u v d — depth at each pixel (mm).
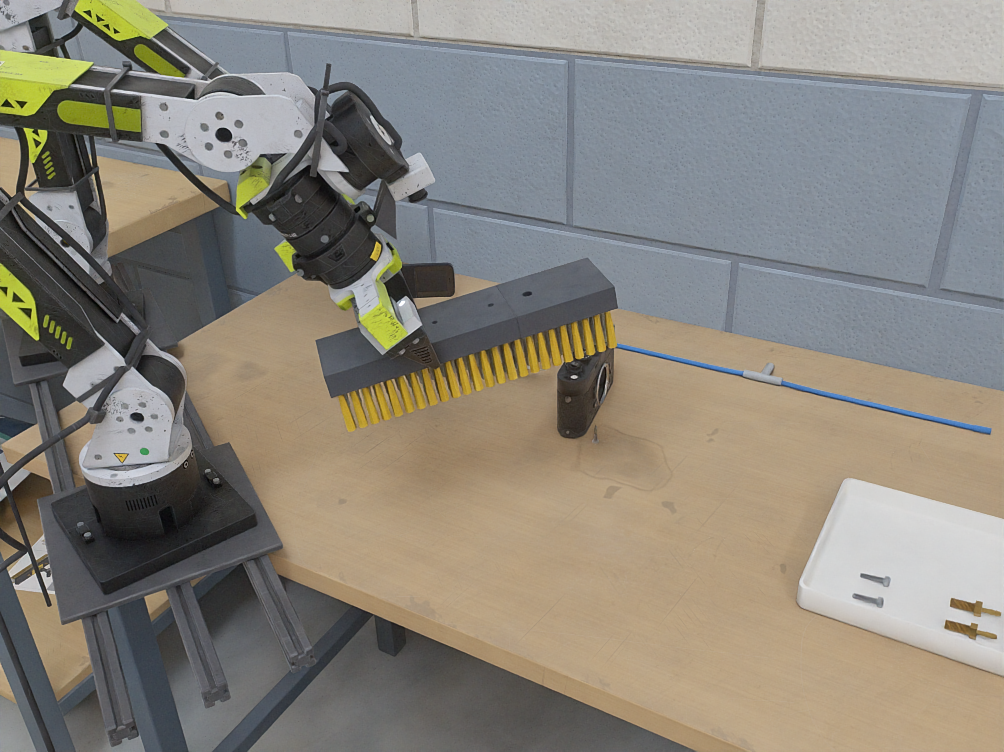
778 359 1172
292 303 1351
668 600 830
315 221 747
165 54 1037
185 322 1805
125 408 805
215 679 747
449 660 1828
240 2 1392
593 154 1218
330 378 806
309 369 1191
